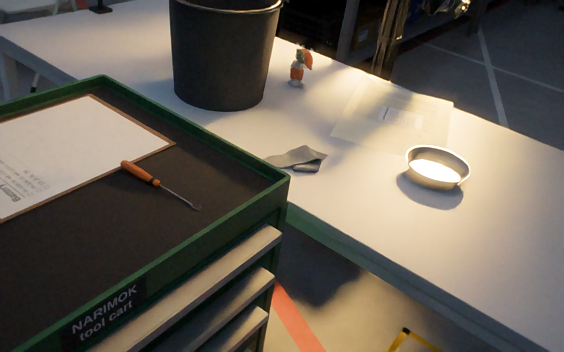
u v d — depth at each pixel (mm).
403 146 1322
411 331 1792
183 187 760
